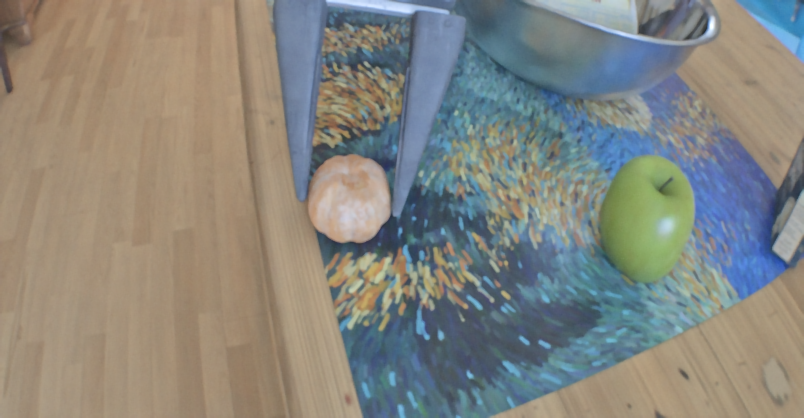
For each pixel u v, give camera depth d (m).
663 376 0.316
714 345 0.335
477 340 0.327
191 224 1.409
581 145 0.484
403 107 0.356
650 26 0.600
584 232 0.404
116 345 1.110
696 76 0.639
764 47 0.802
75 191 1.433
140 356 1.105
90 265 1.255
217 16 2.277
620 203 0.348
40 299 1.145
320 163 0.426
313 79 0.351
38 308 1.125
